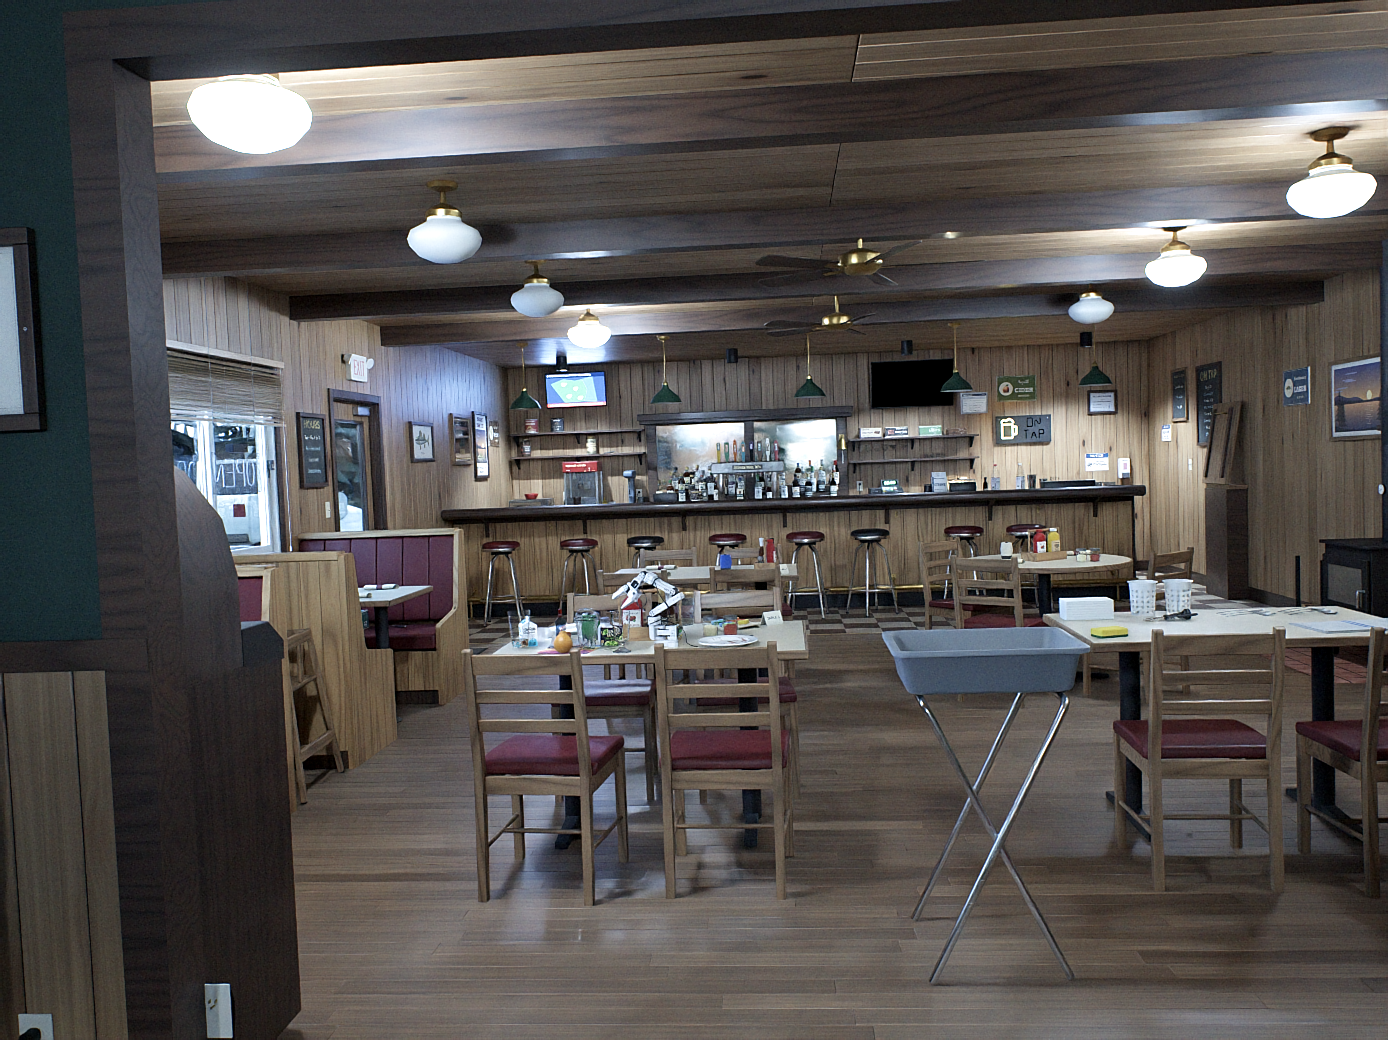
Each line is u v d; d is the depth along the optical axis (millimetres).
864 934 3357
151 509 2158
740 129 3726
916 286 7236
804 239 5501
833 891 3700
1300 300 8688
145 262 2166
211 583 2530
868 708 6390
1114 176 5105
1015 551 10672
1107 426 12983
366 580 7409
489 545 10360
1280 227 6467
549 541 11005
